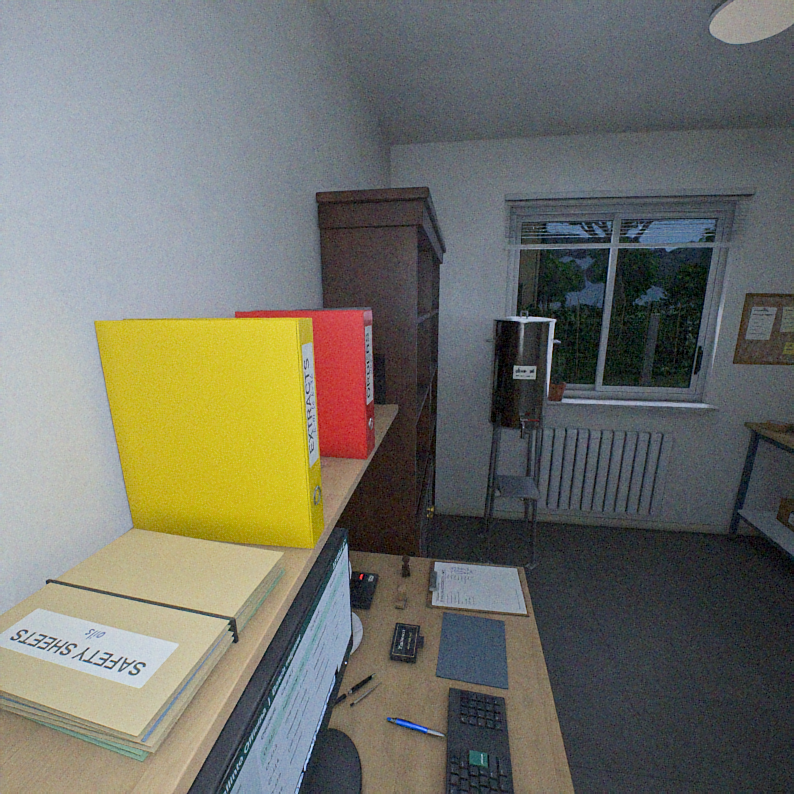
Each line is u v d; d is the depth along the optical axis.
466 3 1.280
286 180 1.059
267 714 0.520
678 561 2.497
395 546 1.530
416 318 1.305
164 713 0.300
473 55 1.568
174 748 0.288
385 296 1.301
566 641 1.921
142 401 0.507
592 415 2.734
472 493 3.021
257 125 0.897
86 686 0.307
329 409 0.815
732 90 1.789
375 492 1.485
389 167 2.521
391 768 0.784
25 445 0.430
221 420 0.500
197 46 0.681
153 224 0.604
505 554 2.598
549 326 2.144
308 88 1.179
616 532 2.826
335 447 0.834
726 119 2.089
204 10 0.693
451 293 2.685
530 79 1.742
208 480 0.524
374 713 0.895
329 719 0.798
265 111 0.930
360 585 1.247
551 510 2.953
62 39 0.446
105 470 0.535
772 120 2.080
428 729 0.849
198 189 0.705
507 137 2.391
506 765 0.775
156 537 0.509
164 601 0.399
